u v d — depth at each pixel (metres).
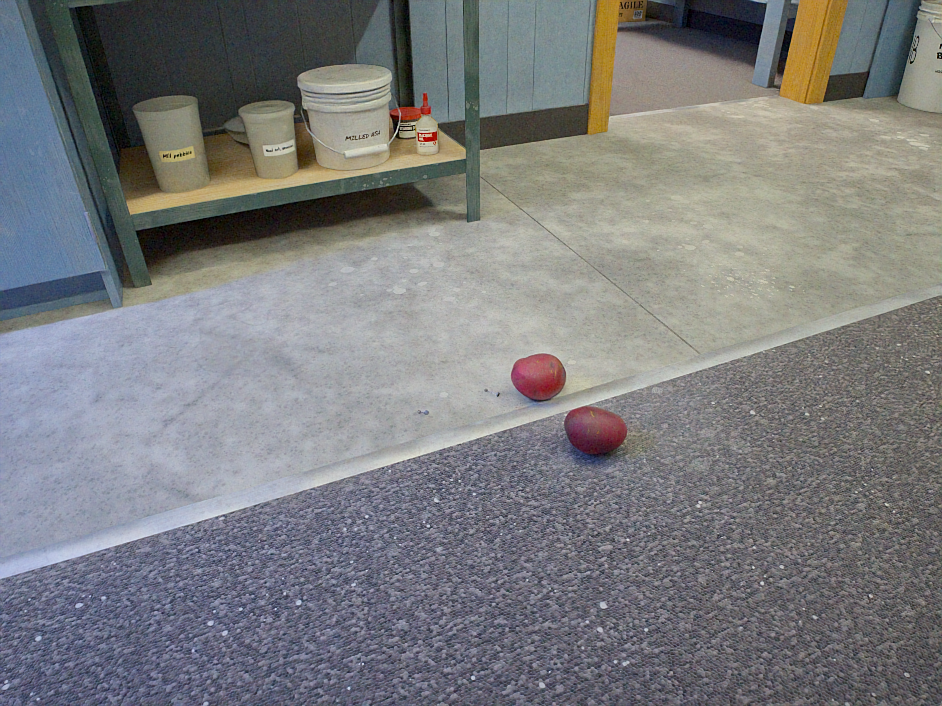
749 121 2.313
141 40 1.566
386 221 1.641
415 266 1.445
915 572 0.784
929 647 0.704
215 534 0.853
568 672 0.696
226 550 0.832
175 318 1.287
